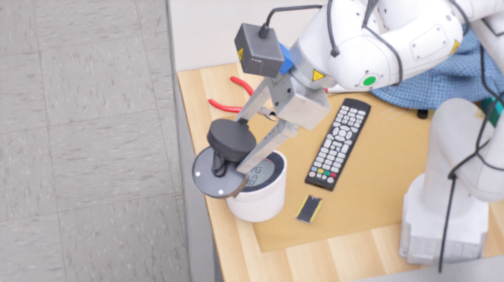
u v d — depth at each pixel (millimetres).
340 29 1494
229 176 1668
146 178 3194
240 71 2198
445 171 1780
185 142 2350
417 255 1868
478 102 2124
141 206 3129
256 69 1511
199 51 2180
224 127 1631
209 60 2201
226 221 1962
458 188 1800
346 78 1480
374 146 2061
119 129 3318
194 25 2132
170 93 3406
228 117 2120
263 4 2126
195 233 2563
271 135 1577
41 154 3265
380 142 2067
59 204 3144
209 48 2179
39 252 3039
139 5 3667
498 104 1984
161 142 3280
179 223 3087
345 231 1939
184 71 2203
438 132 1742
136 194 3158
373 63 1471
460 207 1835
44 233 3080
